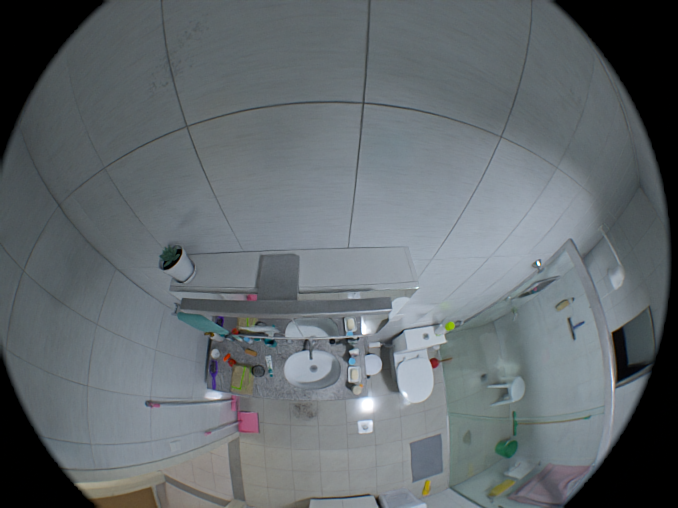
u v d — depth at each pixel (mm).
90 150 168
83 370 252
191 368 1082
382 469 1220
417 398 1379
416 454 1282
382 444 1417
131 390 493
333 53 171
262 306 407
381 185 374
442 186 370
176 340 995
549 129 182
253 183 355
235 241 497
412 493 943
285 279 469
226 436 1202
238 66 170
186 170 303
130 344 597
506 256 629
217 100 209
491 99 189
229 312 395
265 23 120
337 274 493
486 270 719
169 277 653
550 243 557
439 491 877
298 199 398
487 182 346
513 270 753
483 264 670
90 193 254
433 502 713
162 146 245
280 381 1173
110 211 329
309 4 101
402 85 208
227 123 246
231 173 329
